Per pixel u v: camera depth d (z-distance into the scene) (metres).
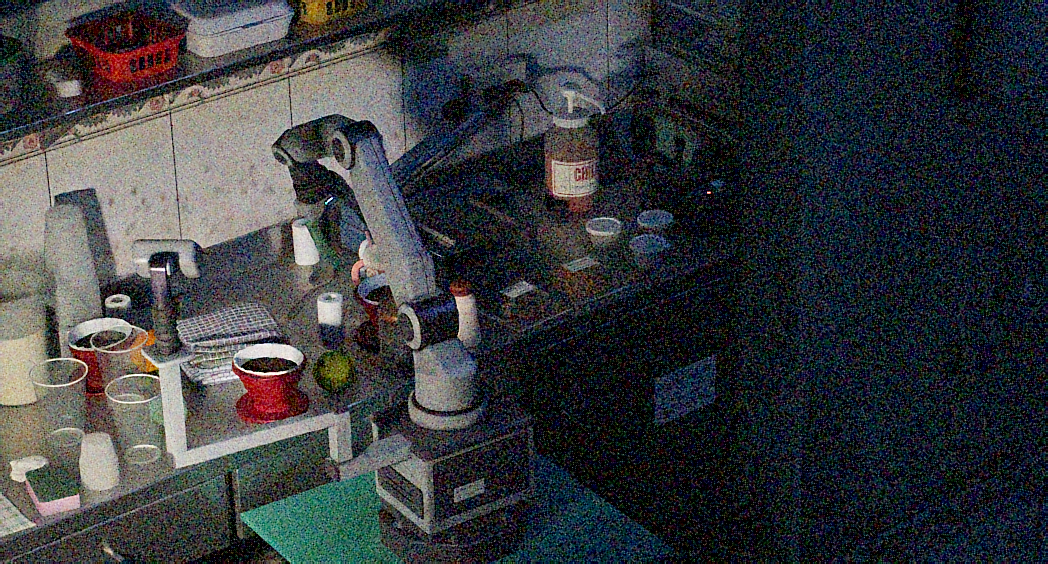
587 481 4.759
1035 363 3.253
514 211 4.850
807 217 2.883
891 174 2.951
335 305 4.501
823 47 2.807
